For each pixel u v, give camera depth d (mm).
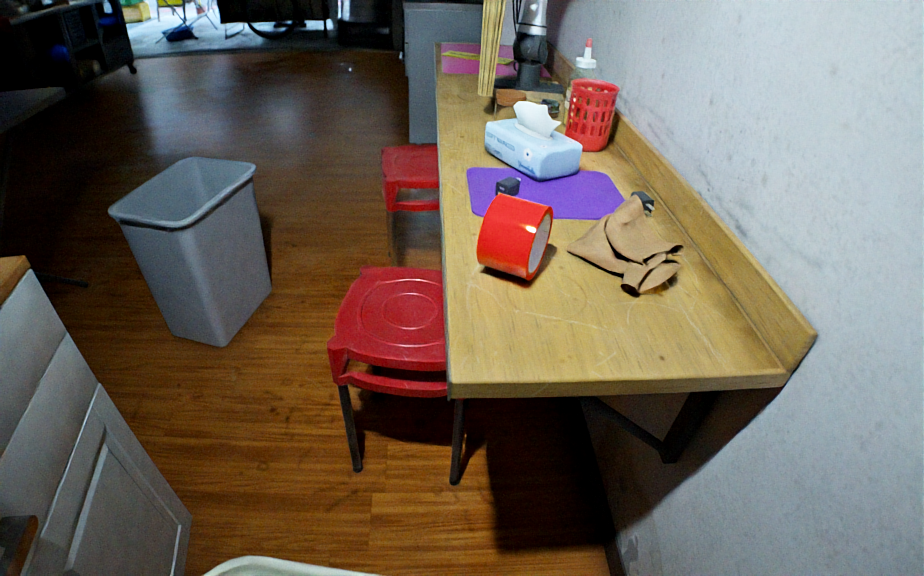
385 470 1239
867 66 405
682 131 782
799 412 510
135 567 787
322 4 5342
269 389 1430
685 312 594
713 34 670
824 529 453
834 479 448
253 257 1613
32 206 2257
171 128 3119
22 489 543
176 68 4446
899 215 381
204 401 1378
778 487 535
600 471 1157
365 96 3702
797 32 496
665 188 816
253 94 3719
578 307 594
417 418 1375
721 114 666
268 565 357
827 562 443
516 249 576
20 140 2995
